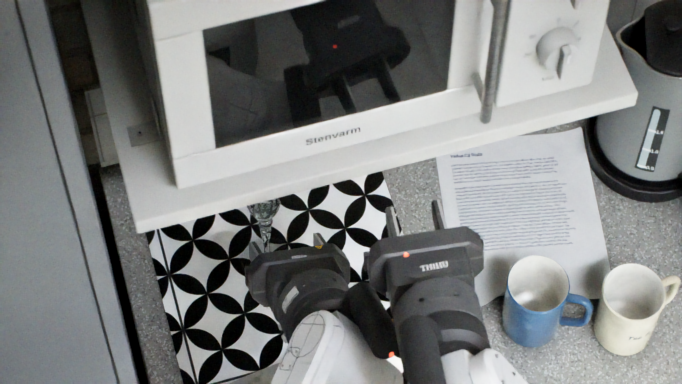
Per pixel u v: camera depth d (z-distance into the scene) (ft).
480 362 4.256
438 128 4.933
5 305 4.618
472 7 4.436
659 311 5.877
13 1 3.562
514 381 4.347
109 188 6.478
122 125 4.924
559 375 6.081
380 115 4.746
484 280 6.283
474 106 4.862
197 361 6.081
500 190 6.495
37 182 4.160
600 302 5.972
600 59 5.075
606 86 5.022
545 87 4.895
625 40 6.071
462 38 4.545
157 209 4.773
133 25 5.120
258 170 4.847
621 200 6.481
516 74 4.786
